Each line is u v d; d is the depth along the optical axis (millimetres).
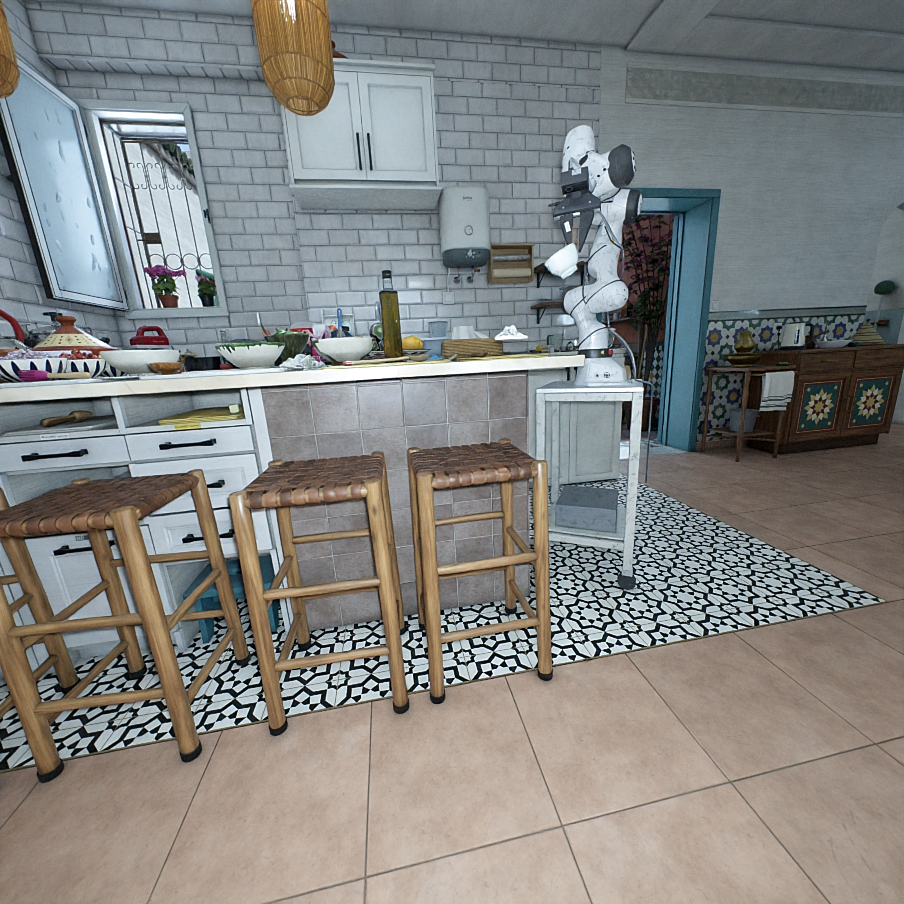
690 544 1925
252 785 928
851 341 3378
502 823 826
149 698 951
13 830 863
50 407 1347
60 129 2191
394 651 1050
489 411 1372
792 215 3210
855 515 2135
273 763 977
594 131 2796
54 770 967
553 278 2986
